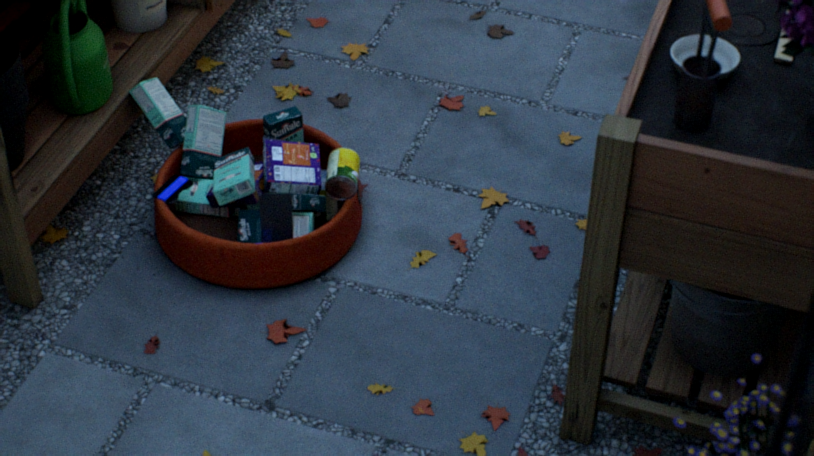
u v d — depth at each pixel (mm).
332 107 3653
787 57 2503
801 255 2318
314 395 2894
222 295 3115
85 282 3143
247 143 3428
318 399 2886
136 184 3406
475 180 3433
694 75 2345
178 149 3307
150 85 3302
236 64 3798
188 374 2933
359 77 3756
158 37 3472
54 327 3035
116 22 3495
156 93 3304
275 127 3277
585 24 3970
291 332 3025
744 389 2725
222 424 2832
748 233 2326
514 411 2869
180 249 3119
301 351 2991
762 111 2397
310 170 3185
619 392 2915
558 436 2823
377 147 3526
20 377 2923
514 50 3865
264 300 3105
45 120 3208
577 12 4016
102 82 3219
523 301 3114
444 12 4005
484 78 3761
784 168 2229
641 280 2954
